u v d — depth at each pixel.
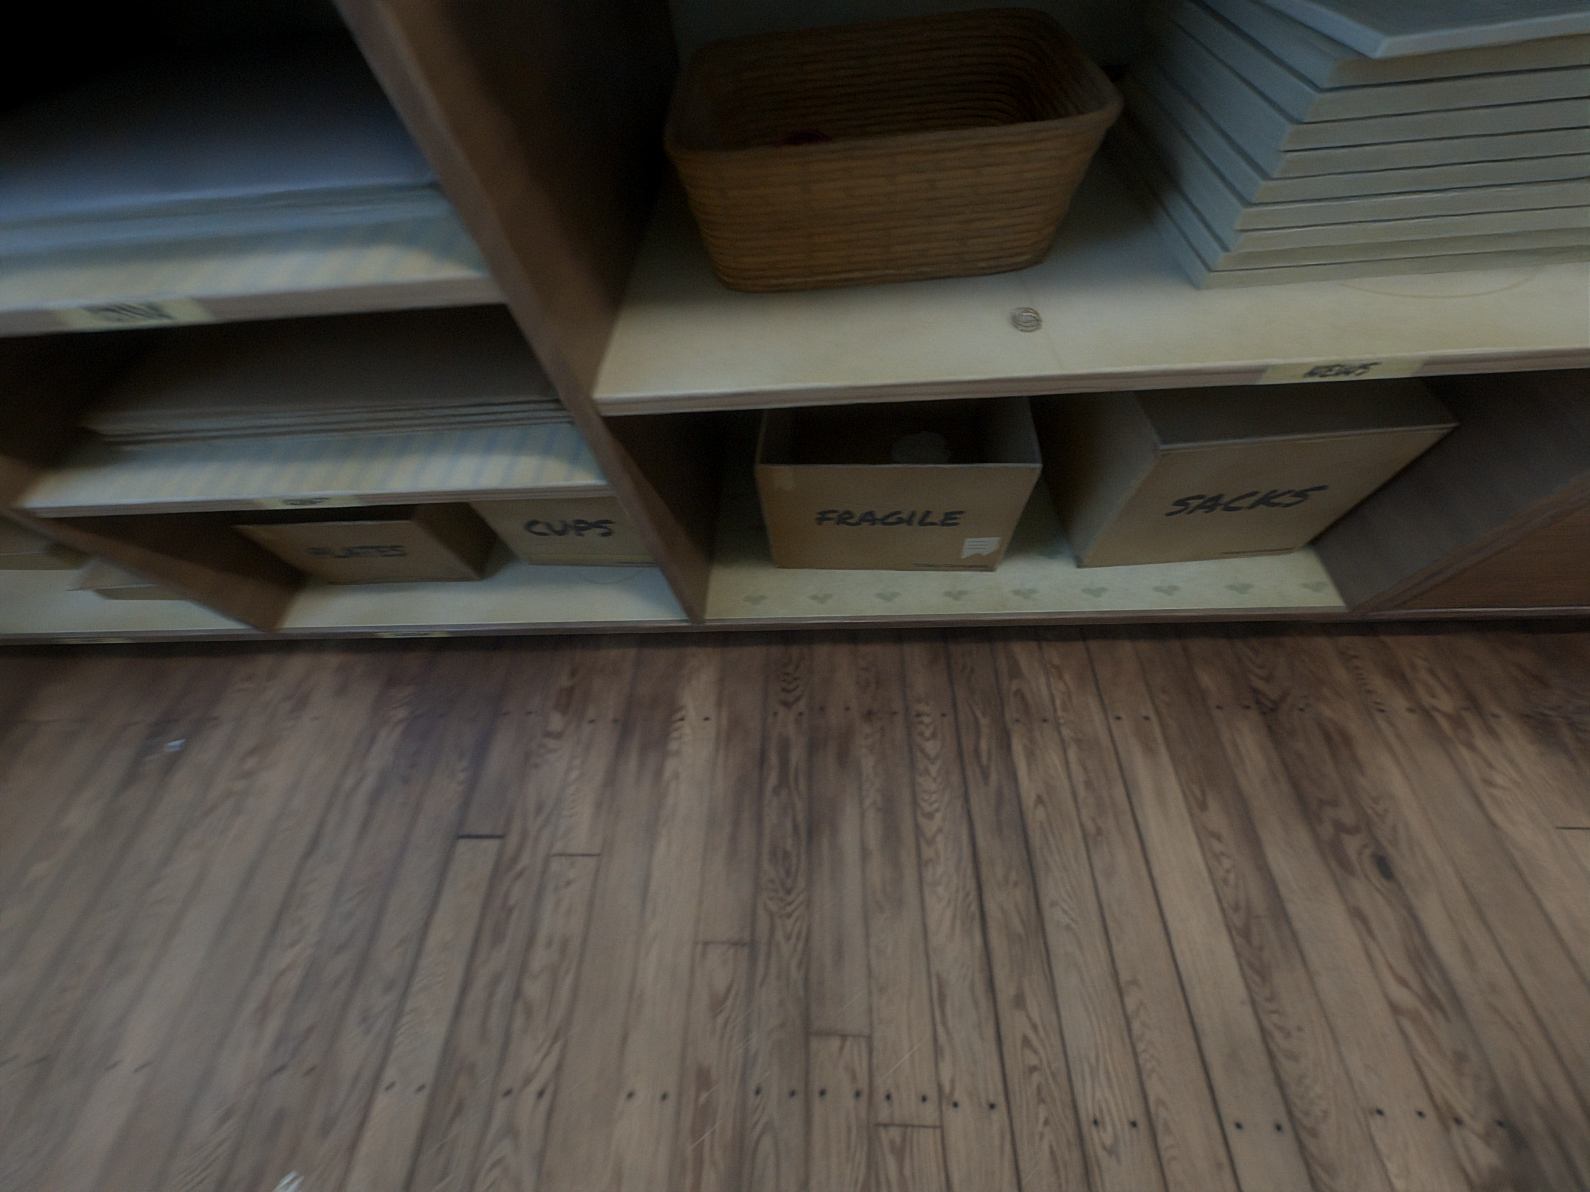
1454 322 0.362
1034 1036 0.546
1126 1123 0.508
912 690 0.745
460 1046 0.576
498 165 0.287
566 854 0.668
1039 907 0.603
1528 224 0.357
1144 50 0.469
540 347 0.348
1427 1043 0.522
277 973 0.624
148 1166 0.544
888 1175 0.502
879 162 0.356
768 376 0.385
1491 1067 0.510
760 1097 0.537
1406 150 0.325
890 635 0.791
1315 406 0.520
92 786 0.760
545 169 0.334
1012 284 0.422
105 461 0.533
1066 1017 0.552
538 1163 0.524
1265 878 0.601
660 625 0.702
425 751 0.751
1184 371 0.361
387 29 0.221
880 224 0.394
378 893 0.661
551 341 0.344
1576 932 0.557
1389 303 0.377
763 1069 0.548
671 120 0.387
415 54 0.231
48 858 0.712
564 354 0.353
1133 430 0.552
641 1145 0.525
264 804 0.729
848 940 0.600
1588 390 0.433
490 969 0.611
